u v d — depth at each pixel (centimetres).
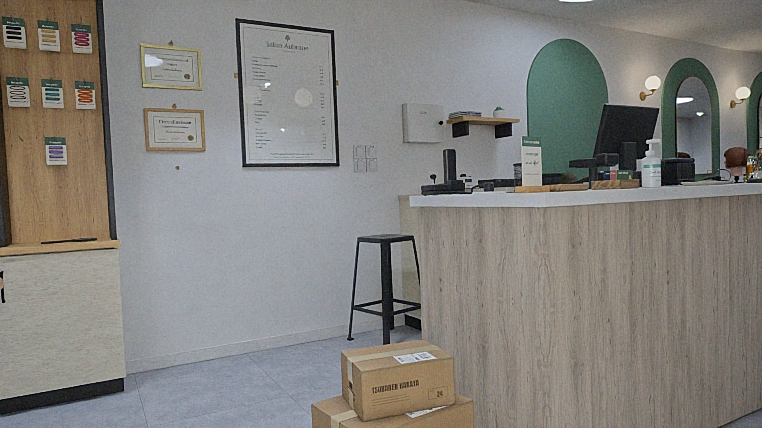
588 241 158.3
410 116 358.8
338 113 340.7
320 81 333.2
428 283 201.1
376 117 354.2
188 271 298.2
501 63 405.7
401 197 358.7
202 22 299.0
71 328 241.7
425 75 372.4
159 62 287.7
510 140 411.7
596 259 160.0
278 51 319.6
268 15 317.2
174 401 242.6
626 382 168.1
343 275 344.9
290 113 324.1
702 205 186.2
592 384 160.3
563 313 153.6
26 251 231.7
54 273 238.0
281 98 321.2
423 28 370.7
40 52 260.7
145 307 287.8
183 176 295.9
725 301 194.6
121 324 251.6
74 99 268.2
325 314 339.3
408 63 365.4
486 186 176.3
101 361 247.9
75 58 268.0
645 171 182.2
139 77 283.9
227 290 309.0
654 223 173.2
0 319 228.6
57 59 264.2
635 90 483.3
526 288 155.6
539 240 150.1
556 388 152.9
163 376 278.0
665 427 178.6
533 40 421.2
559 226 152.1
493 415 171.9
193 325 300.2
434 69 375.9
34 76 259.7
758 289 205.6
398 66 361.6
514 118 413.2
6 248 228.3
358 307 328.0
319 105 333.2
